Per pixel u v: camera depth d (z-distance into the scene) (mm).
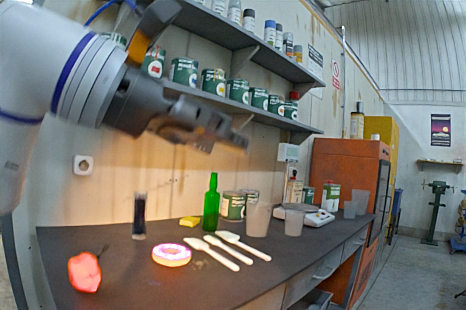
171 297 452
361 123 1779
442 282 1824
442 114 3418
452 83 3239
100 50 207
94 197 814
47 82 184
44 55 174
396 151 3095
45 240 575
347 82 2575
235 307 447
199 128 241
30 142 216
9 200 206
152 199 991
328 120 2189
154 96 247
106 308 366
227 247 762
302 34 1787
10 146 188
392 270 2365
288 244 853
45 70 178
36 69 174
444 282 1812
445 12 3149
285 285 662
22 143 202
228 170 1296
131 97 234
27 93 184
